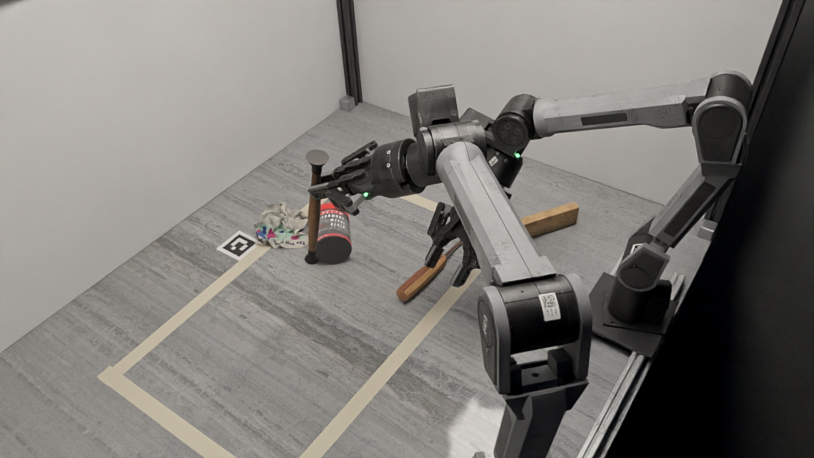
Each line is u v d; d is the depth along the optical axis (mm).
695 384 1711
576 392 546
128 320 1127
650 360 1028
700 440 1830
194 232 1296
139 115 1140
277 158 1477
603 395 984
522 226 597
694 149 1199
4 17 889
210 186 1354
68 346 1087
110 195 1152
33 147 997
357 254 1233
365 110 1619
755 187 1290
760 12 997
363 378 1022
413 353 1055
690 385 1724
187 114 1231
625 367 996
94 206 1132
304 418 971
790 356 1482
